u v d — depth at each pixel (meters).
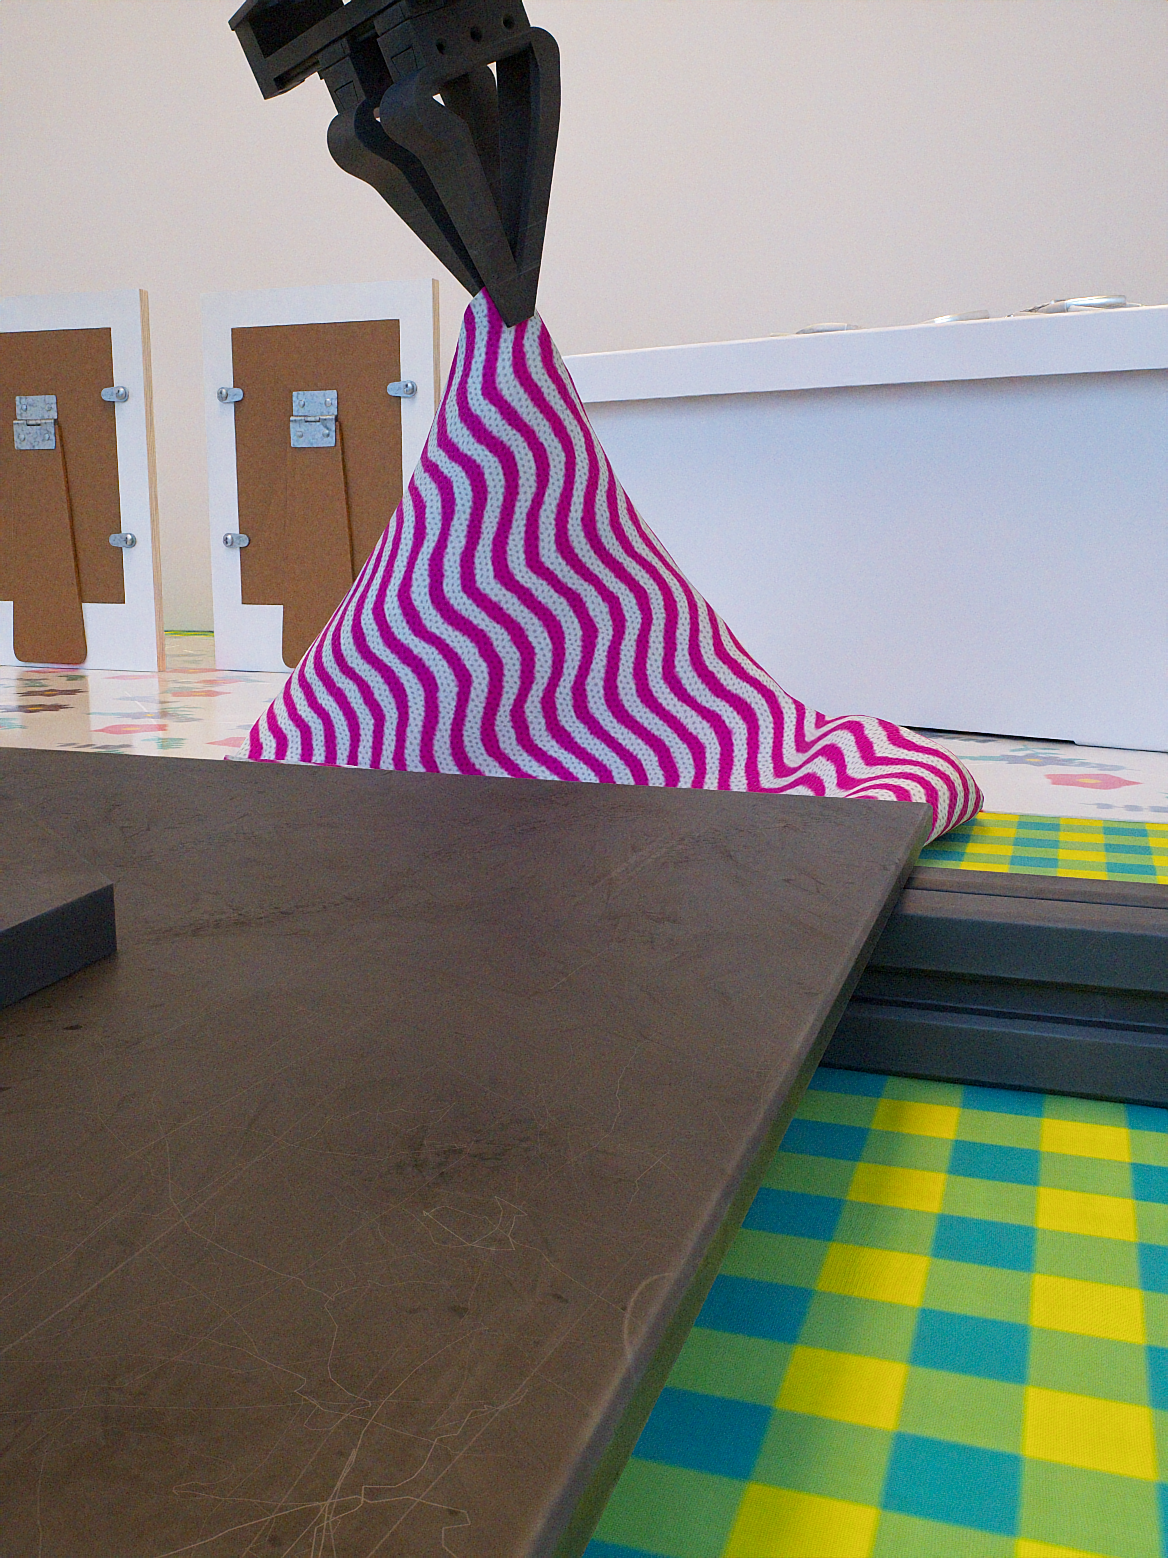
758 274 1.037
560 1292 0.106
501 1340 0.099
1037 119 0.964
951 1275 0.179
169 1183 0.123
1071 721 0.601
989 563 0.609
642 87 1.041
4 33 1.195
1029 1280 0.178
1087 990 0.231
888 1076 0.244
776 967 0.183
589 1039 0.157
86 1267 0.109
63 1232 0.114
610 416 0.714
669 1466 0.143
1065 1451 0.145
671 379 0.675
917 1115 0.228
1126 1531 0.134
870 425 0.629
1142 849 0.415
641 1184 0.123
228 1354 0.098
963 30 0.969
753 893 0.220
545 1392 0.093
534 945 0.192
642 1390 0.097
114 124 1.177
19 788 0.304
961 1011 0.239
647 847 0.250
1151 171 0.948
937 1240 0.188
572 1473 0.086
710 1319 0.169
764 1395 0.155
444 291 1.112
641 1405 0.097
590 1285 0.107
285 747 0.491
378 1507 0.082
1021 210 0.976
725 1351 0.163
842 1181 0.205
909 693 0.641
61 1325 0.101
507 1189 0.122
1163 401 0.559
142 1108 0.138
